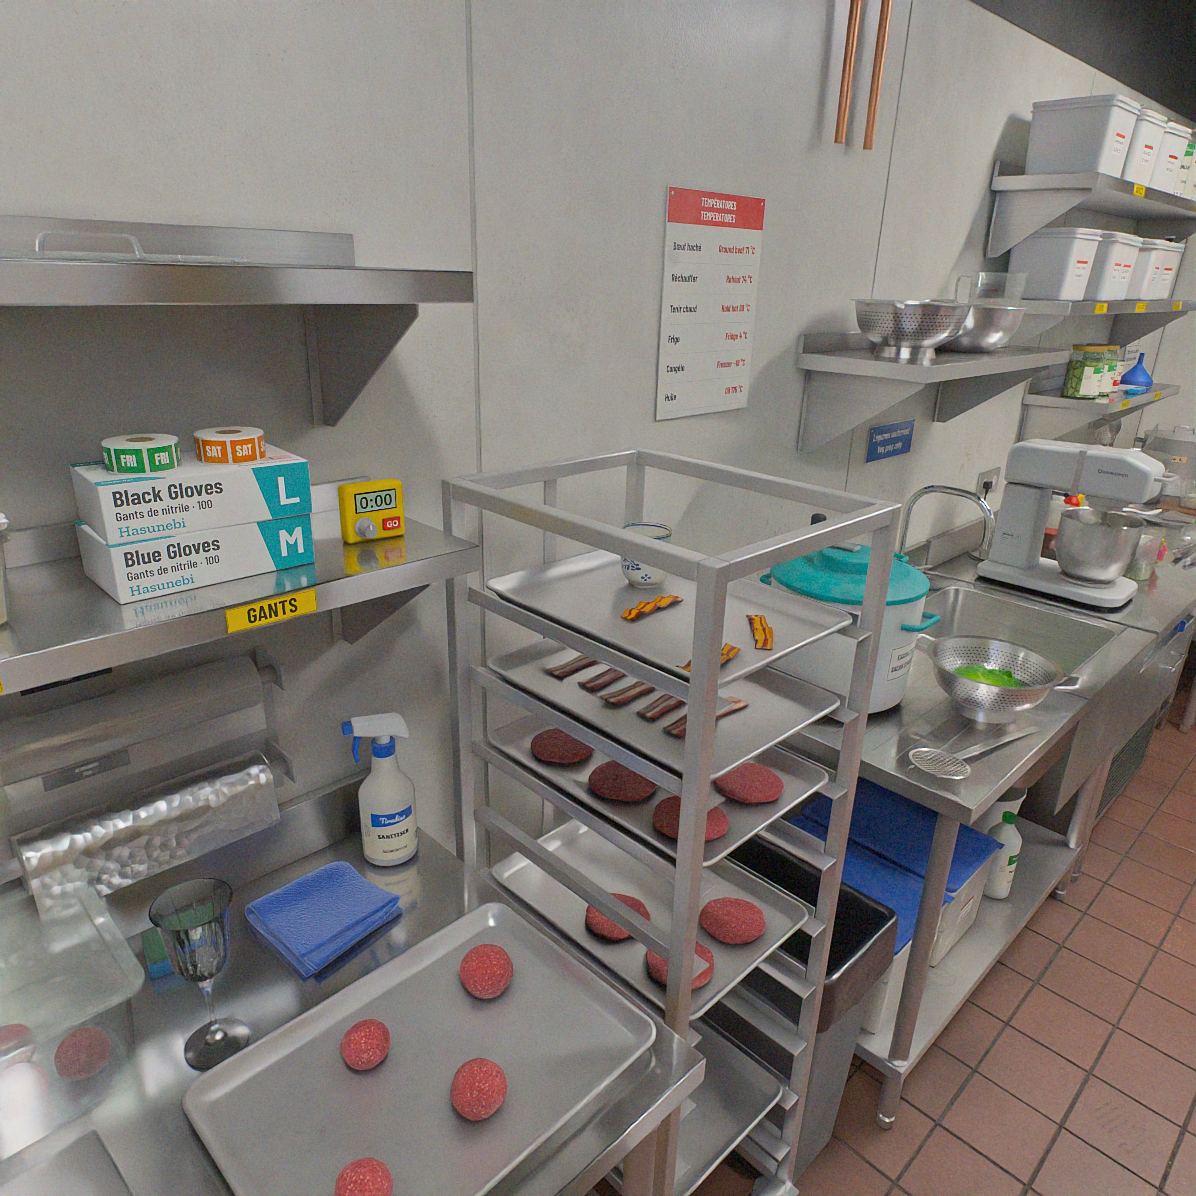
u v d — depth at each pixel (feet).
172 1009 3.536
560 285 4.697
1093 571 8.268
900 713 6.133
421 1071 3.298
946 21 6.640
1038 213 7.841
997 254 8.168
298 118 3.501
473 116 4.052
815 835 7.172
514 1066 3.332
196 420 3.550
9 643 2.575
